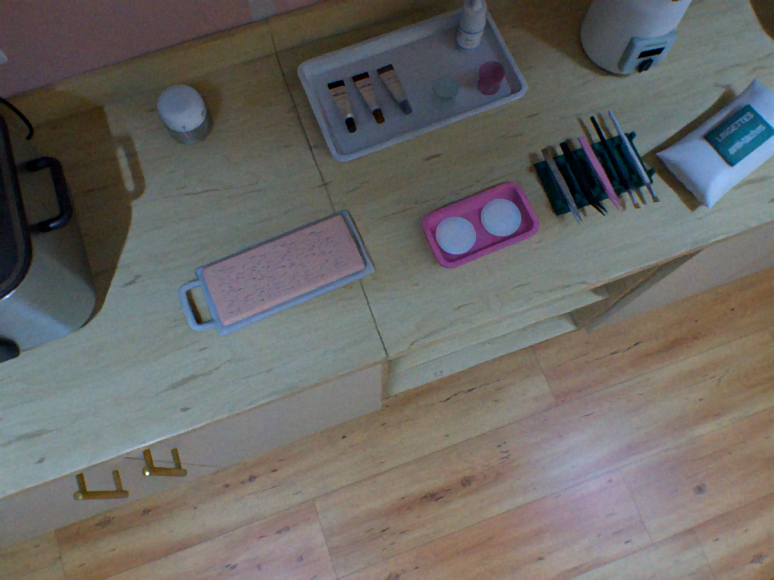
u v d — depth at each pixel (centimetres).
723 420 165.5
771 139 86.9
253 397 80.6
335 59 93.4
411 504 159.0
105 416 79.8
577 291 86.1
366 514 158.2
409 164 90.1
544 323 160.2
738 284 176.0
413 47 95.1
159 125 91.4
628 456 162.8
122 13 80.2
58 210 78.9
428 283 85.1
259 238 86.7
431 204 88.4
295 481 160.3
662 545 156.8
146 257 85.8
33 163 73.4
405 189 89.0
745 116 86.9
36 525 128.8
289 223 87.4
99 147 90.3
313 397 103.8
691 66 95.0
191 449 108.3
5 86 84.1
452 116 90.0
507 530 157.5
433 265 85.8
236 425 102.1
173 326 83.1
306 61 92.3
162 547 155.8
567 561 155.7
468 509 158.8
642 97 93.4
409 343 82.7
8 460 78.2
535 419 165.1
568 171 89.5
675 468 162.0
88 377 81.2
